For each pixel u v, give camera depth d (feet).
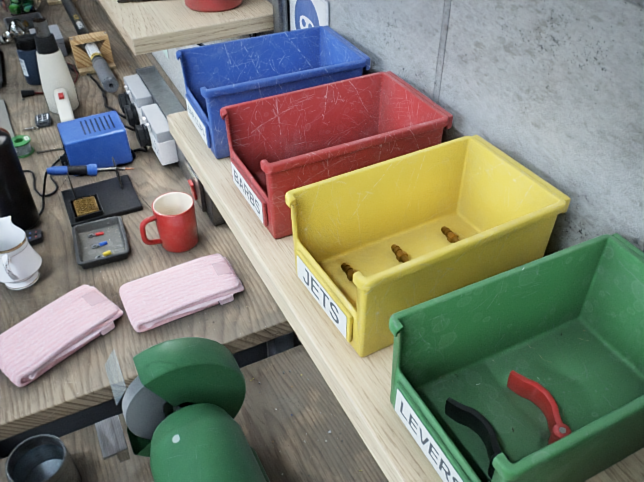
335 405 3.229
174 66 4.932
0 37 6.594
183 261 3.869
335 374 1.279
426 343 1.155
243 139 1.754
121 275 3.767
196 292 3.498
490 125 1.611
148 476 2.910
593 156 1.327
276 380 3.355
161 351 2.586
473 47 1.579
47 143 5.002
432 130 1.640
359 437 3.080
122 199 4.322
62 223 4.171
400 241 1.595
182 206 3.981
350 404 1.236
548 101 1.399
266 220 1.601
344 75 1.935
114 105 5.520
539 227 1.353
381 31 1.959
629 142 1.231
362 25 2.056
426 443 1.075
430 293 1.287
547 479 0.962
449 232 1.593
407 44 1.848
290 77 1.843
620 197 1.293
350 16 2.111
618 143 1.257
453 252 1.220
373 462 2.972
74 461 2.965
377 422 1.187
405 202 1.564
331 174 1.565
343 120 1.881
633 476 1.096
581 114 1.323
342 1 2.130
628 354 1.274
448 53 1.681
